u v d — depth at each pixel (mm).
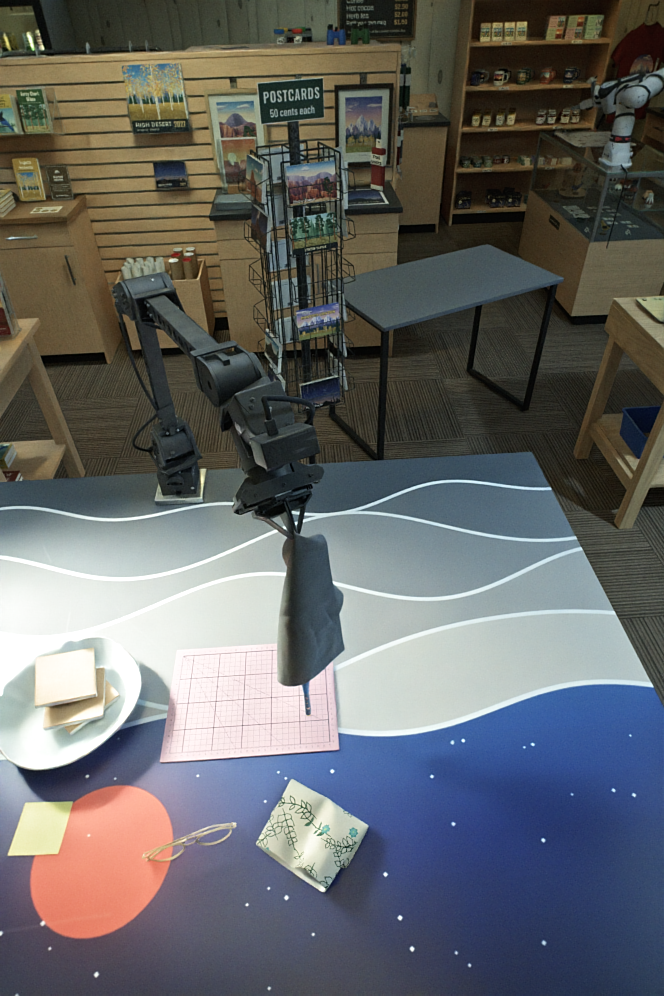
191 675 1104
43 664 1068
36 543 1374
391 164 3468
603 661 1110
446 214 5715
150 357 1205
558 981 761
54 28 4365
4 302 2257
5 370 2152
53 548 1361
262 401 652
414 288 2709
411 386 3500
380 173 3297
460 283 2741
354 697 1067
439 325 4086
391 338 3664
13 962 787
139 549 1353
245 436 722
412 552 1328
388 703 1057
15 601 1247
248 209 3165
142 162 3388
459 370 3626
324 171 1714
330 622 879
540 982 760
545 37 4779
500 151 5578
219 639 1166
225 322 4061
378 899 833
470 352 3495
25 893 847
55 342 3643
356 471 1546
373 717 1037
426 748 994
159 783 960
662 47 5004
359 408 3337
